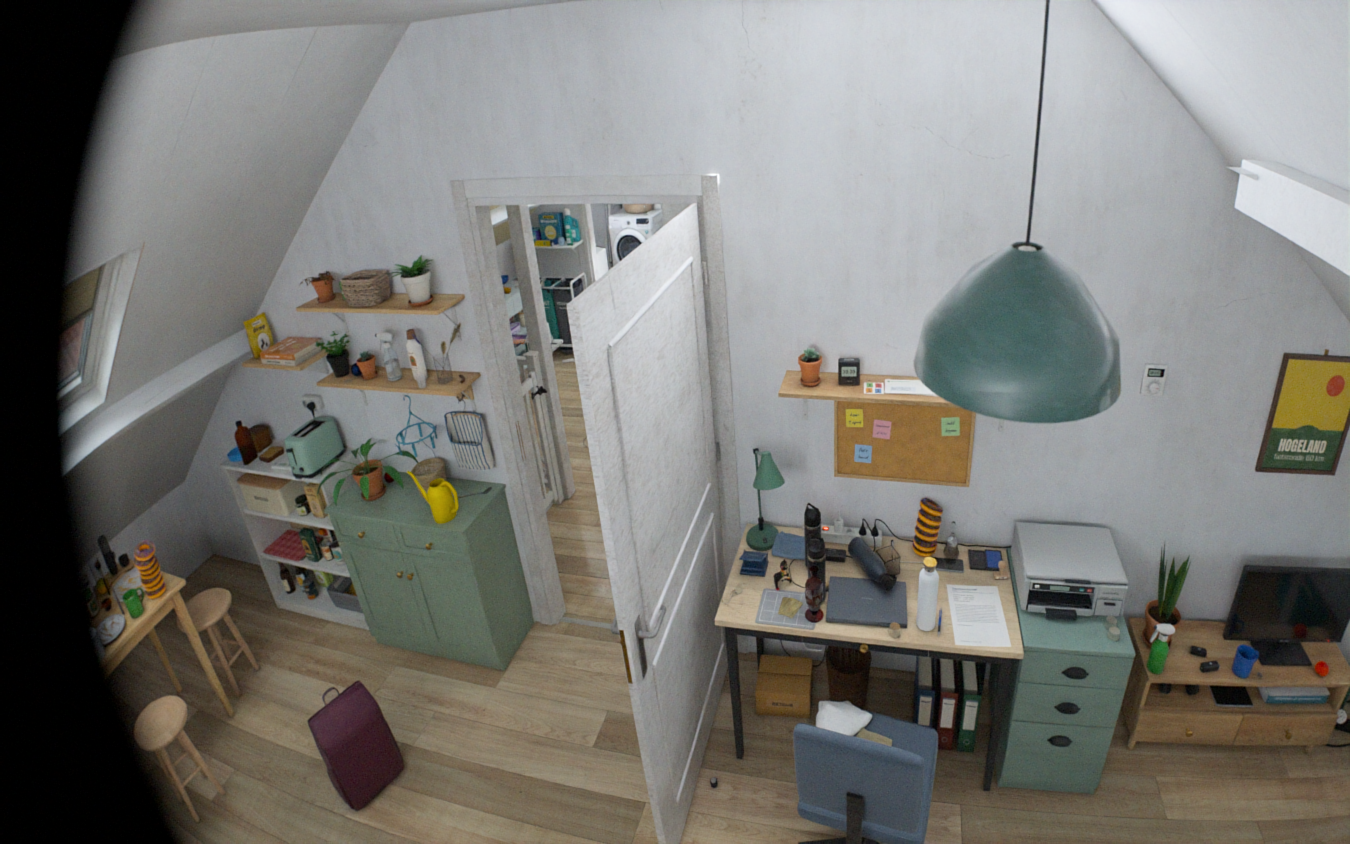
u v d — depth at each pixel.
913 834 2.048
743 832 2.559
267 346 3.111
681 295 2.364
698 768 2.774
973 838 2.493
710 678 2.944
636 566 2.009
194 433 3.473
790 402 2.798
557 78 2.464
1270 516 2.593
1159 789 2.592
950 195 2.371
